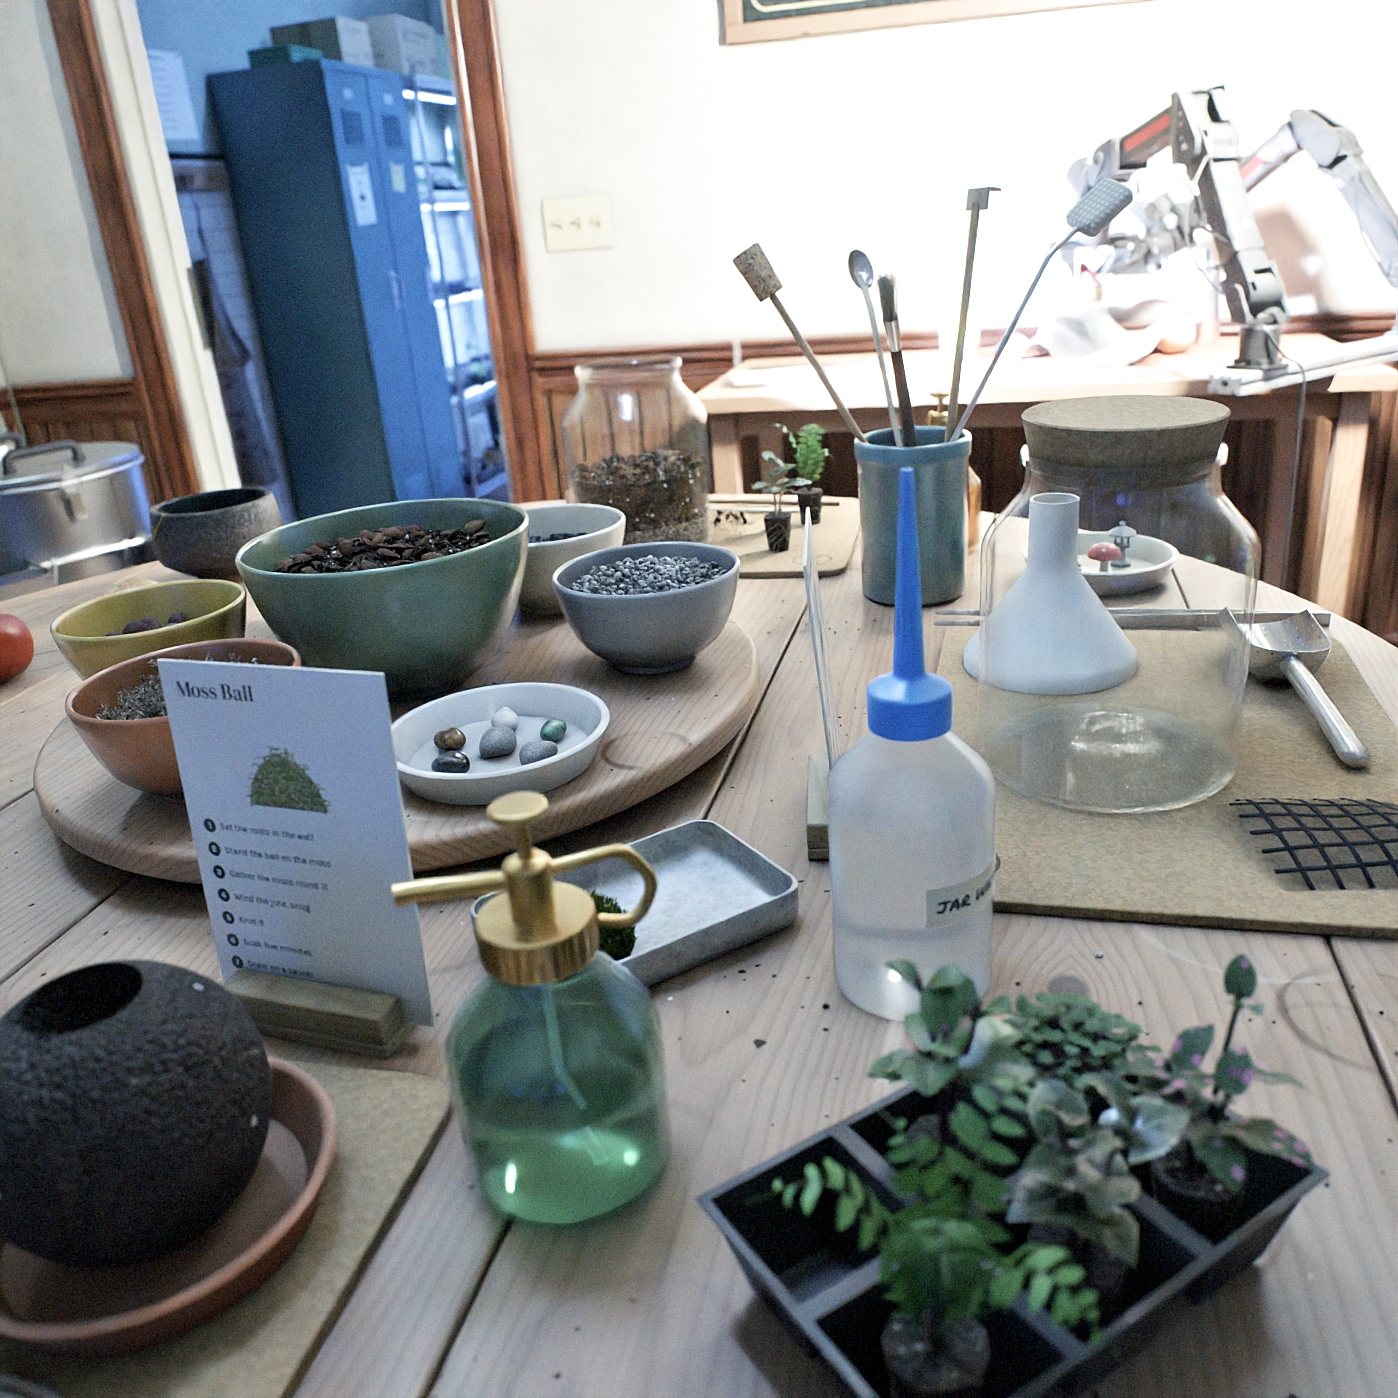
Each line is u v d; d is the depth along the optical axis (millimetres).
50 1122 318
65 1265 360
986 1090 281
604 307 2777
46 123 2917
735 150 2573
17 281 3113
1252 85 2298
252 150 4093
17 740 803
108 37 2812
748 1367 324
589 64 2572
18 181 2998
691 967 497
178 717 460
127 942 553
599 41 2548
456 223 5918
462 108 2652
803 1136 405
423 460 4701
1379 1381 304
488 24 2568
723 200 2620
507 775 567
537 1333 340
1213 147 1797
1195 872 527
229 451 3321
